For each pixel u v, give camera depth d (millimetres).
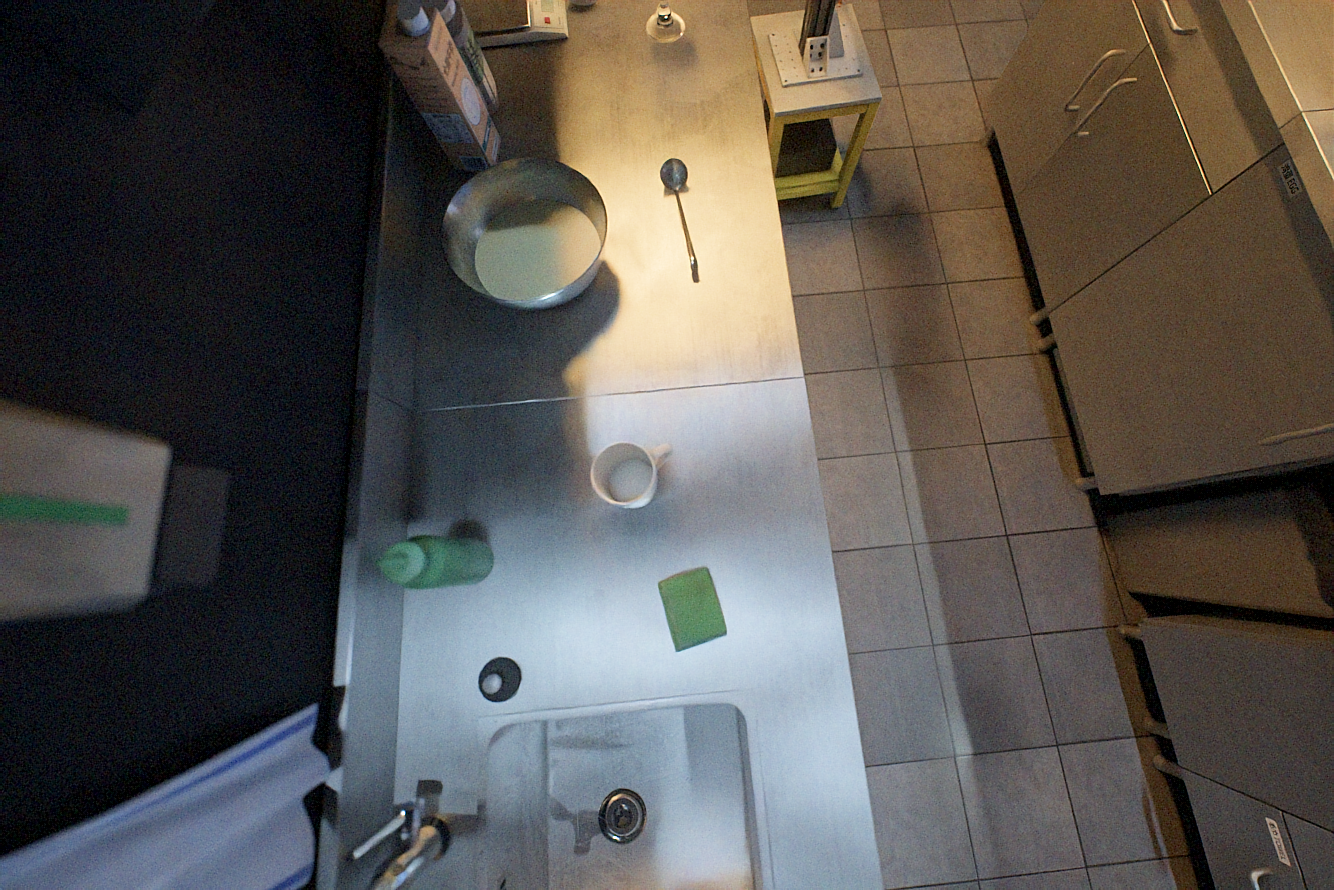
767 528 701
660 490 714
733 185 841
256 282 516
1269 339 1005
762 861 605
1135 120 1247
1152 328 1253
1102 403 1426
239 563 468
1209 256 1103
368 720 585
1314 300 928
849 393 1703
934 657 1500
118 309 387
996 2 2136
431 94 702
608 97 885
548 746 847
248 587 475
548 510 707
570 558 691
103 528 290
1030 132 1609
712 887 799
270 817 459
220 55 498
